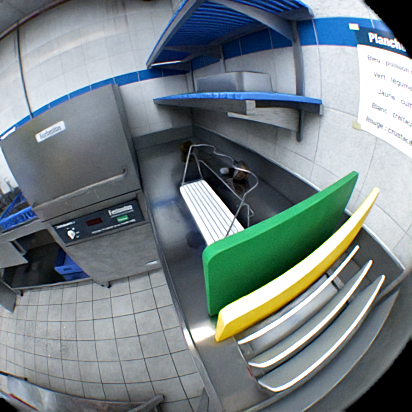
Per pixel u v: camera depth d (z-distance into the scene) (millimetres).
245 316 117
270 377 140
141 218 954
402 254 123
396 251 147
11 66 541
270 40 345
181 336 910
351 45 110
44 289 1252
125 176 721
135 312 1101
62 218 799
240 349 238
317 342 164
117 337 913
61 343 785
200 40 577
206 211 617
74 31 640
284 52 331
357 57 119
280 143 572
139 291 1264
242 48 493
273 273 278
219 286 215
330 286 285
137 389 548
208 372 209
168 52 757
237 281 227
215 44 584
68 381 483
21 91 741
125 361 743
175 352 807
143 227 998
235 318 105
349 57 142
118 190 807
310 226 220
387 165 171
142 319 1048
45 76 780
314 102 300
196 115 1310
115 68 978
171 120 1372
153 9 717
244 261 192
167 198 750
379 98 126
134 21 758
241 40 465
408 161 100
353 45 104
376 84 113
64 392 369
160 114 1315
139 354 799
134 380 612
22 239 948
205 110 1116
